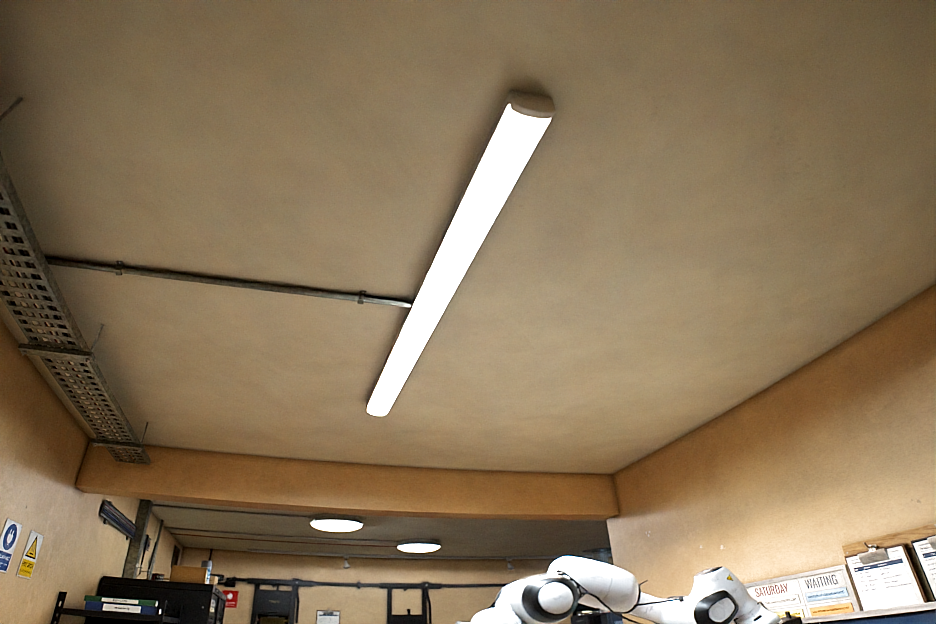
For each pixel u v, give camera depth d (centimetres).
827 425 183.6
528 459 279.0
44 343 146.7
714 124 104.1
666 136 106.8
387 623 531.9
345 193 118.1
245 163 109.4
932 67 90.9
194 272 139.4
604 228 130.4
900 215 127.4
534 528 448.6
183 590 282.0
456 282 137.1
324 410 217.4
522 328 168.0
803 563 178.0
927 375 151.9
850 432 174.0
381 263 139.2
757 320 169.1
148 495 242.3
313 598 532.6
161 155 106.0
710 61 91.8
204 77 91.5
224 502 250.9
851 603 155.0
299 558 556.7
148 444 252.6
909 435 153.5
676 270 145.3
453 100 98.8
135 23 81.3
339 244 132.4
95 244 128.1
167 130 100.8
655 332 172.9
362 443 251.3
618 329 170.5
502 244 134.5
